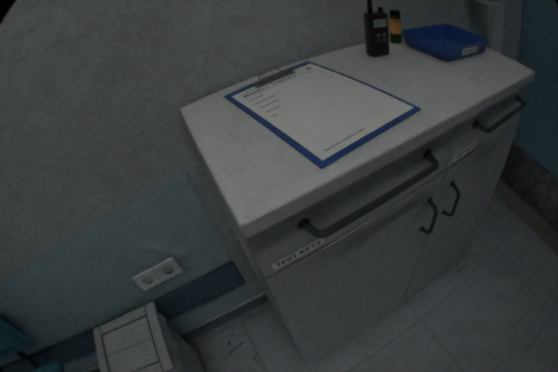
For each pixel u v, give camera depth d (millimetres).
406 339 1084
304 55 702
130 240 778
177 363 806
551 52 811
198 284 1018
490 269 1192
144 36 493
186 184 768
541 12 733
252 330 1244
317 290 616
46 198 565
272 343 1188
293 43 667
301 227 446
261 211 369
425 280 1092
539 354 802
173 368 750
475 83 518
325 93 540
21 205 527
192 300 1059
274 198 380
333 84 562
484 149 651
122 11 433
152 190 727
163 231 821
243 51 624
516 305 1019
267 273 484
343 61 652
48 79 424
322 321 760
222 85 654
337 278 626
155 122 626
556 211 1157
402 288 965
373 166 413
